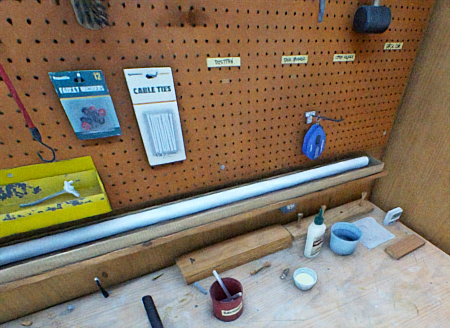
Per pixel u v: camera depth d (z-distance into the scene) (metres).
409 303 0.910
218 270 0.936
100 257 0.664
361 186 1.293
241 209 0.815
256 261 1.002
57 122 0.565
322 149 0.899
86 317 0.795
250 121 0.764
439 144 1.013
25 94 0.501
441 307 0.907
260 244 0.984
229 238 1.042
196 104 0.663
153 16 0.525
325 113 0.885
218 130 0.732
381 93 0.960
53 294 0.801
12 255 0.606
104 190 0.610
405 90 1.049
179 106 0.646
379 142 1.127
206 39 0.600
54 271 0.625
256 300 0.878
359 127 1.007
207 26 0.579
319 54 0.749
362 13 0.686
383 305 0.897
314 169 0.969
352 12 0.725
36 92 0.505
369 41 0.808
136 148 0.675
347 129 0.981
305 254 1.027
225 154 0.789
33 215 0.520
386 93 0.973
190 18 0.556
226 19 0.589
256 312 0.845
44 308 0.814
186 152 0.723
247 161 0.841
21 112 0.511
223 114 0.713
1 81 0.474
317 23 0.695
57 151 0.576
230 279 0.809
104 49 0.517
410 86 1.028
